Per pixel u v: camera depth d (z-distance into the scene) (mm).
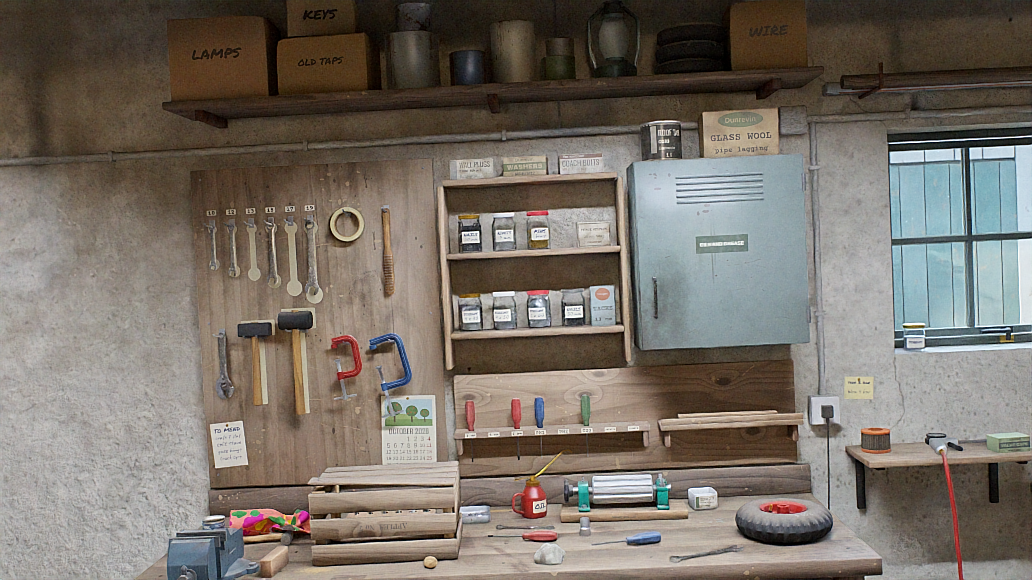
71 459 3169
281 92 2875
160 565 2659
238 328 3046
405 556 2580
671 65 2851
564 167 2961
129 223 3132
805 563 2434
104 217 3133
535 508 2943
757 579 2439
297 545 2789
